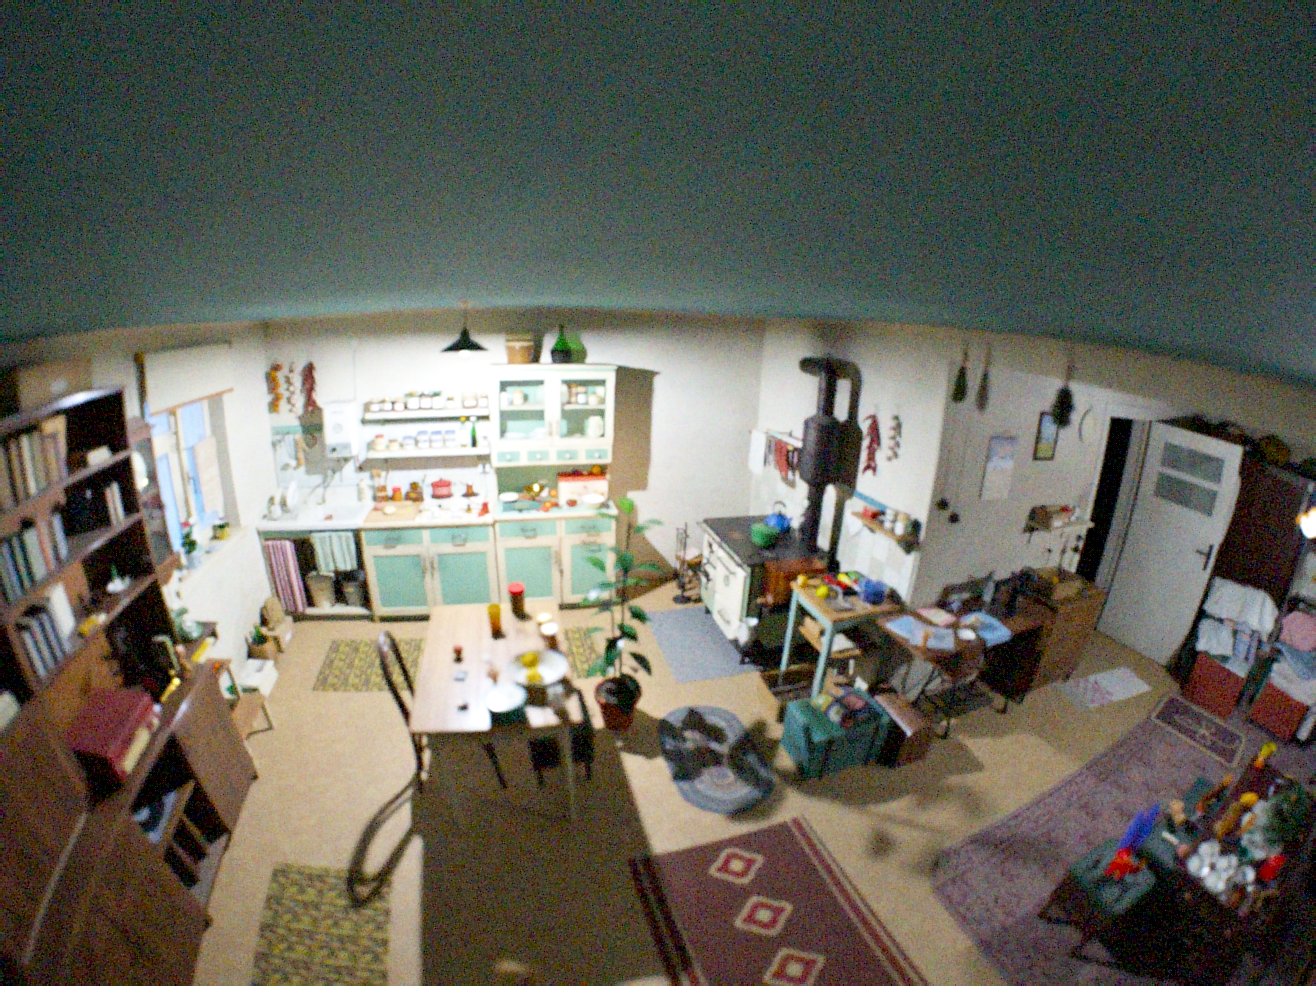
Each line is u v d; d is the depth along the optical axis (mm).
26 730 623
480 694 2068
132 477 1490
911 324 2734
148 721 1266
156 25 85
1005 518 2989
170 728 1362
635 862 2033
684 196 529
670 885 1917
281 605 3477
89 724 1023
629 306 3575
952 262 723
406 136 309
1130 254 409
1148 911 1152
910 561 2878
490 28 180
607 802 2388
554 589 4128
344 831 1897
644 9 173
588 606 4314
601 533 4110
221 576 2653
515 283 1713
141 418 1821
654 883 1924
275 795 1961
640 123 320
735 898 1854
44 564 915
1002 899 1655
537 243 867
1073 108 184
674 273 1337
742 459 4843
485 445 4024
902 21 158
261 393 3346
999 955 1370
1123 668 3297
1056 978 1159
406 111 264
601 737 2862
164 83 130
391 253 873
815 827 2249
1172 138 163
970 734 2838
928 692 3237
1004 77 180
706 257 1005
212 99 170
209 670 1782
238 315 2214
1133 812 1920
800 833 2212
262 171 311
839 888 1876
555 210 607
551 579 4104
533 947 1544
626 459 4524
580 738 2396
